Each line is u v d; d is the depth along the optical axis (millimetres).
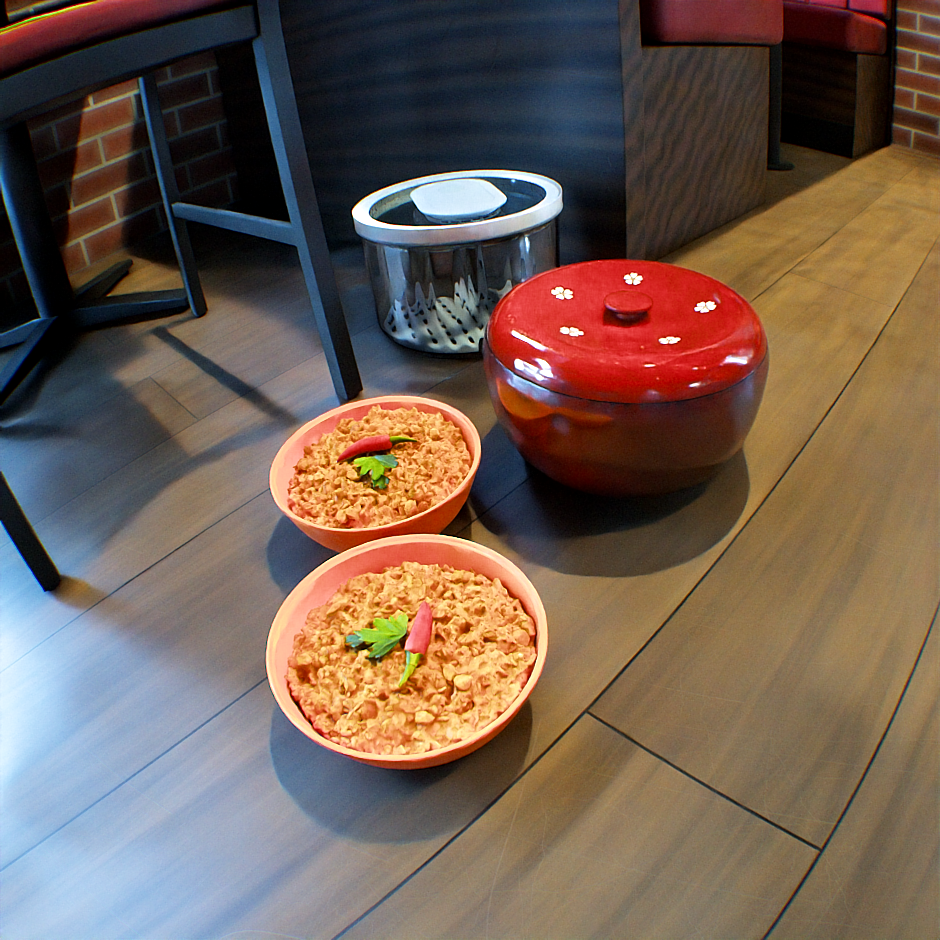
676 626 449
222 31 467
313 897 307
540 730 395
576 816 344
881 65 1628
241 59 1255
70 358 911
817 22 1374
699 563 493
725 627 443
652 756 371
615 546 516
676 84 832
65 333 1004
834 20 1336
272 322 902
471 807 355
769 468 573
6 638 462
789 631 432
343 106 1111
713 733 378
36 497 624
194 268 912
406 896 309
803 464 572
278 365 797
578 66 758
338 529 461
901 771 328
